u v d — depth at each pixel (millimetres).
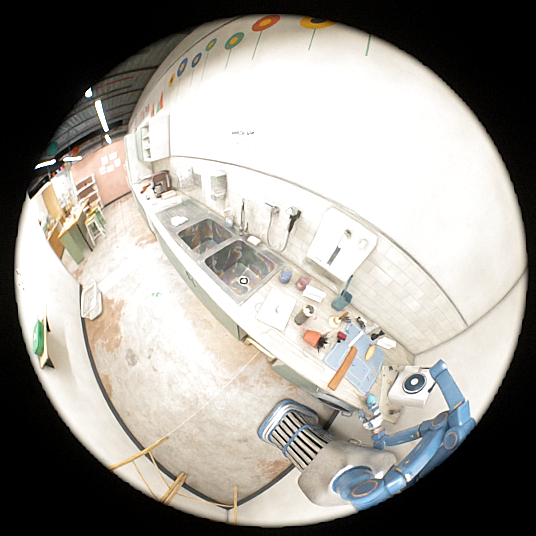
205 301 1313
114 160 2094
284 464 568
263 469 503
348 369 652
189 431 692
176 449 464
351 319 840
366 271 750
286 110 467
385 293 721
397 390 463
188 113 758
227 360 1328
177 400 896
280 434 671
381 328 854
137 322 1284
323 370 645
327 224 653
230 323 1079
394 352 728
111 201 2975
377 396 523
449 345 392
